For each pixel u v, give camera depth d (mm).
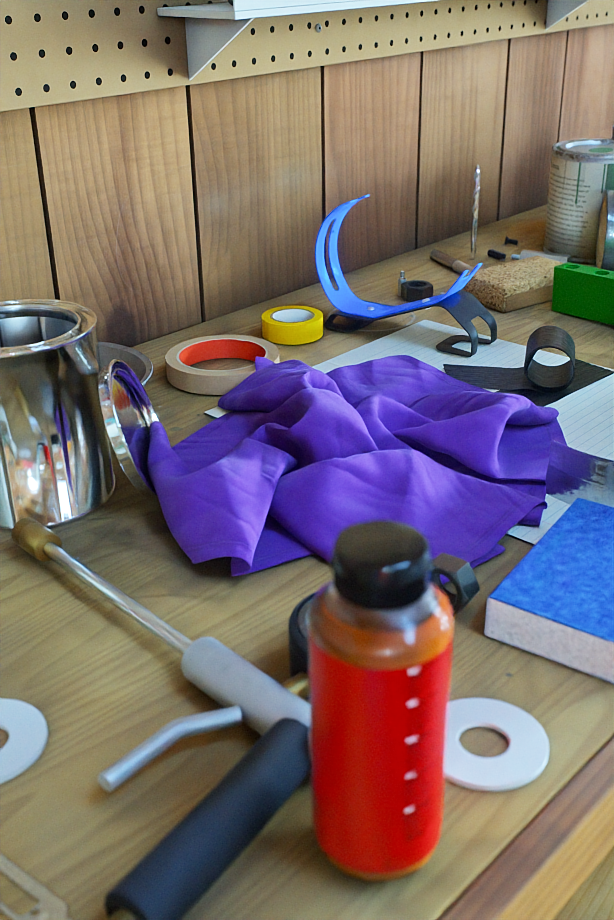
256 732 505
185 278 1016
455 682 536
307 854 438
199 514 642
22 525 646
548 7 1282
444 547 642
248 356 945
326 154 1110
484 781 468
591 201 1168
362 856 410
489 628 566
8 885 427
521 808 459
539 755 482
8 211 853
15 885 427
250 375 867
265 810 438
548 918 452
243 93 1000
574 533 612
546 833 446
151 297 992
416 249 1271
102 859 438
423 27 1124
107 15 836
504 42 1285
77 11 815
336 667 374
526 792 467
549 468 698
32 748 494
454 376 899
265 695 491
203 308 1047
